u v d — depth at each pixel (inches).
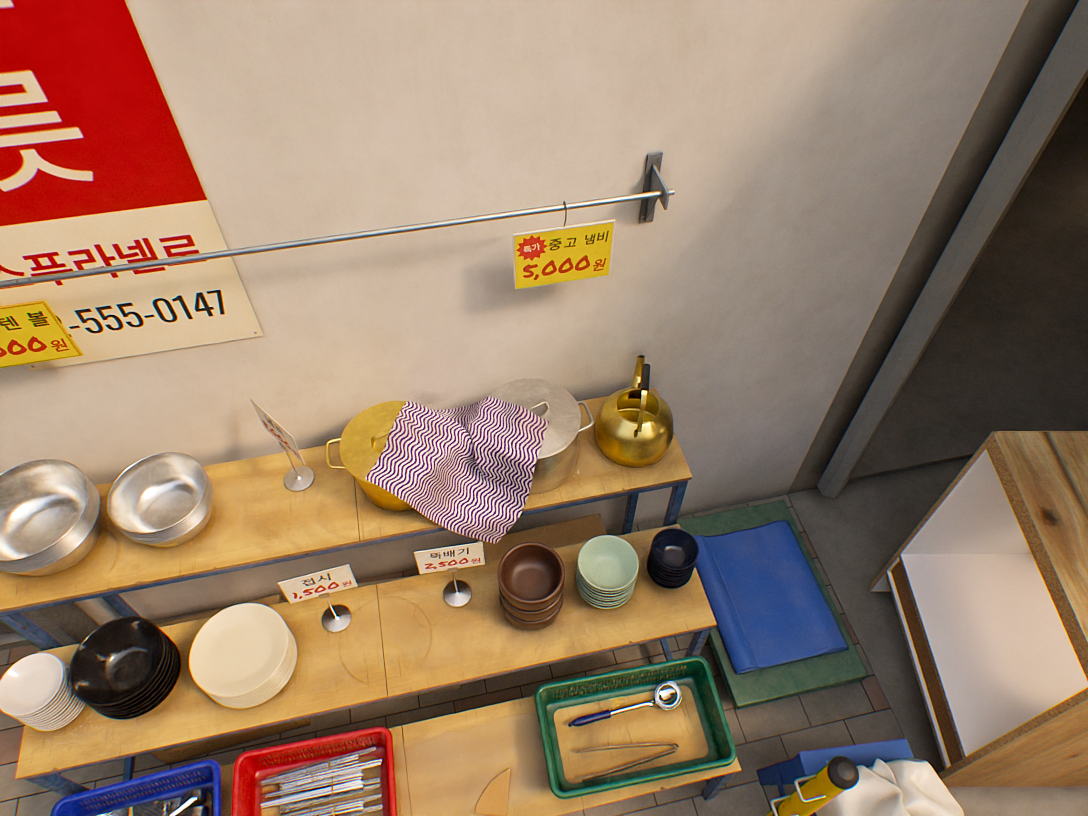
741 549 95.07
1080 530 64.85
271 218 54.03
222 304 58.71
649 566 71.50
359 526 68.03
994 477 76.20
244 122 48.20
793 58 53.22
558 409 67.89
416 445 65.04
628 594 69.89
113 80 44.34
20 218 49.68
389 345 66.44
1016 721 77.84
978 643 82.76
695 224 63.28
